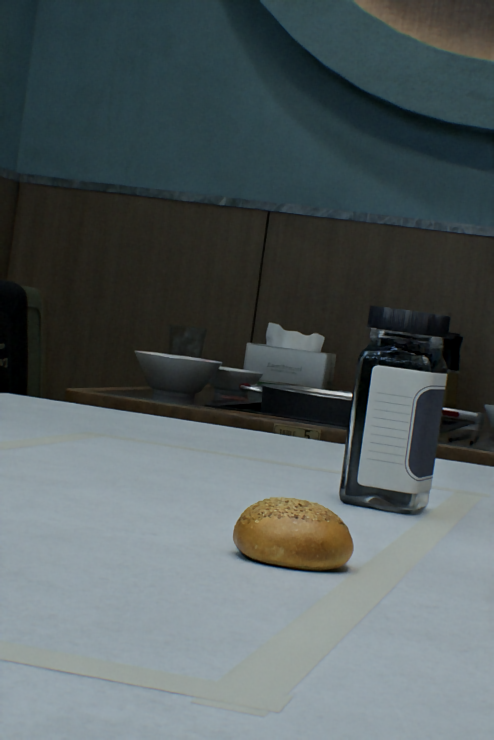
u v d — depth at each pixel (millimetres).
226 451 1623
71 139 3813
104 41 3794
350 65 3573
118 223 3760
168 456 1474
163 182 3754
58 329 3796
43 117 3831
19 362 3602
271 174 3688
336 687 593
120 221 3759
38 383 3733
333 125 3652
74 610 673
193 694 550
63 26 3820
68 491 1095
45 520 936
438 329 1246
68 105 3815
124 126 3779
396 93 3546
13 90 3765
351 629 716
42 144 3831
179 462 1428
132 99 3775
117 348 3758
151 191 3738
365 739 521
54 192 3801
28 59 3828
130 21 3778
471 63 3505
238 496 1210
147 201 3742
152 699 536
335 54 3581
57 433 1563
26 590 704
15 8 3709
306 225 3646
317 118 3662
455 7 3581
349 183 3642
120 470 1286
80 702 519
